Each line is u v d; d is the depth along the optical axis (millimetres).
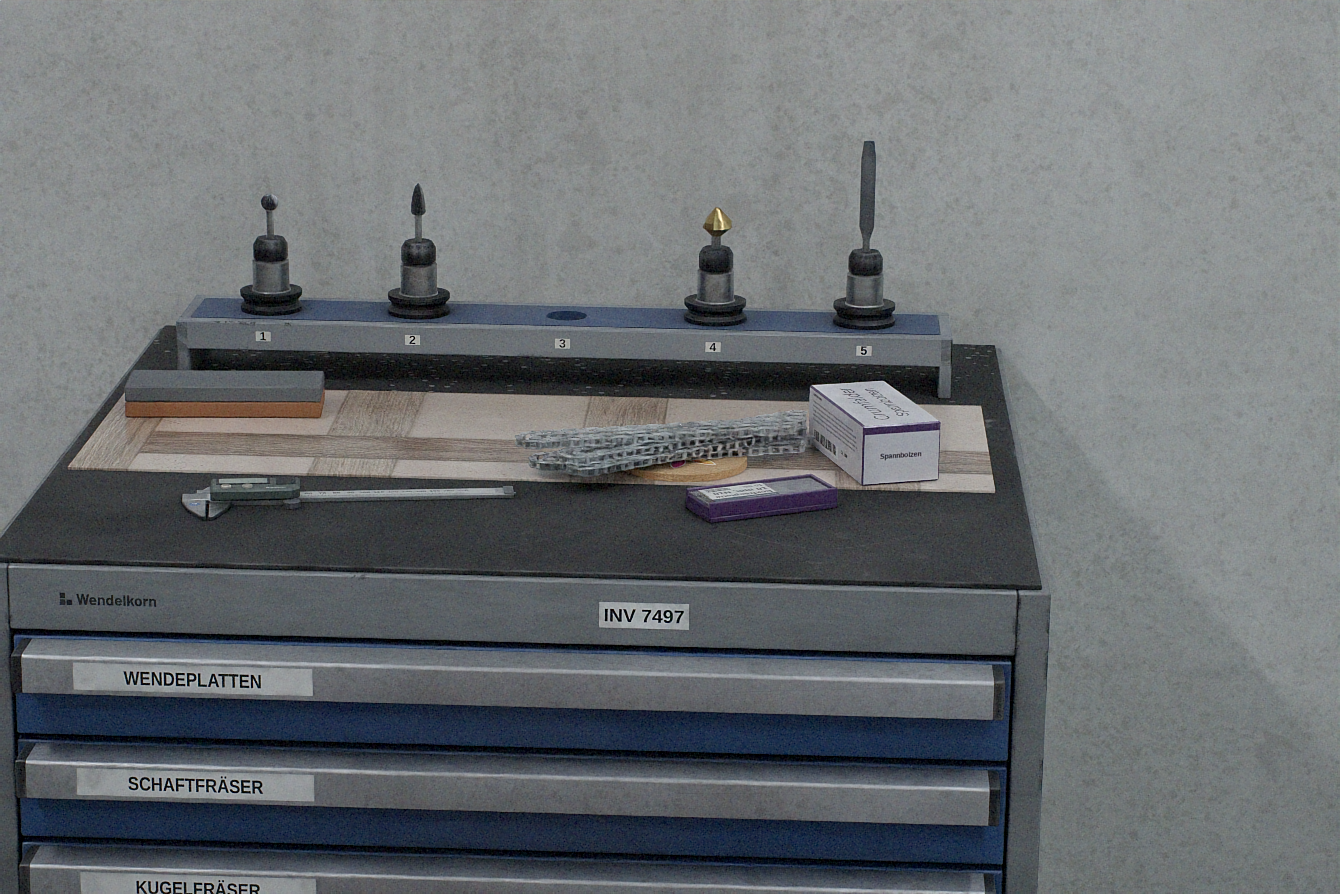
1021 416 2933
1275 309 2898
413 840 2341
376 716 2318
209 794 2301
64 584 2302
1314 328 2901
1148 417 2929
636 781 2286
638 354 2735
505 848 2340
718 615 2288
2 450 2982
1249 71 2844
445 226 2910
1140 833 3032
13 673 2284
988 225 2889
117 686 2283
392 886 2314
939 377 2730
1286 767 3009
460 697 2275
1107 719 3004
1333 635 2974
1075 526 2958
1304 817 3021
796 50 2856
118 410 2659
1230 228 2881
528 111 2880
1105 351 2915
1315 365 2910
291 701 2318
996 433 2637
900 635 2286
